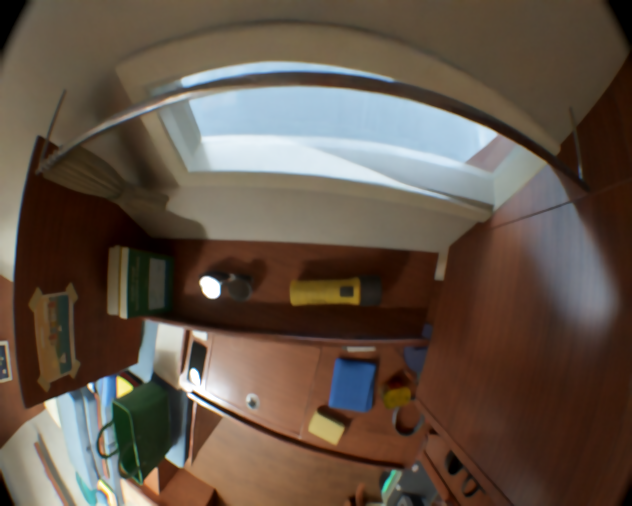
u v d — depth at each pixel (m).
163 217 0.406
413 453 0.782
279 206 0.374
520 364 0.190
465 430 0.253
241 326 0.491
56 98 0.104
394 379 0.798
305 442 0.788
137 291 0.358
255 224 0.431
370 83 0.100
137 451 0.597
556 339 0.141
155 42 0.123
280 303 0.494
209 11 0.115
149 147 0.238
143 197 0.266
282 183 0.308
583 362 0.094
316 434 0.758
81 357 0.276
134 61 0.124
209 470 1.521
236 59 0.152
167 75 0.150
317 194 0.341
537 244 0.197
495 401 0.215
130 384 0.845
